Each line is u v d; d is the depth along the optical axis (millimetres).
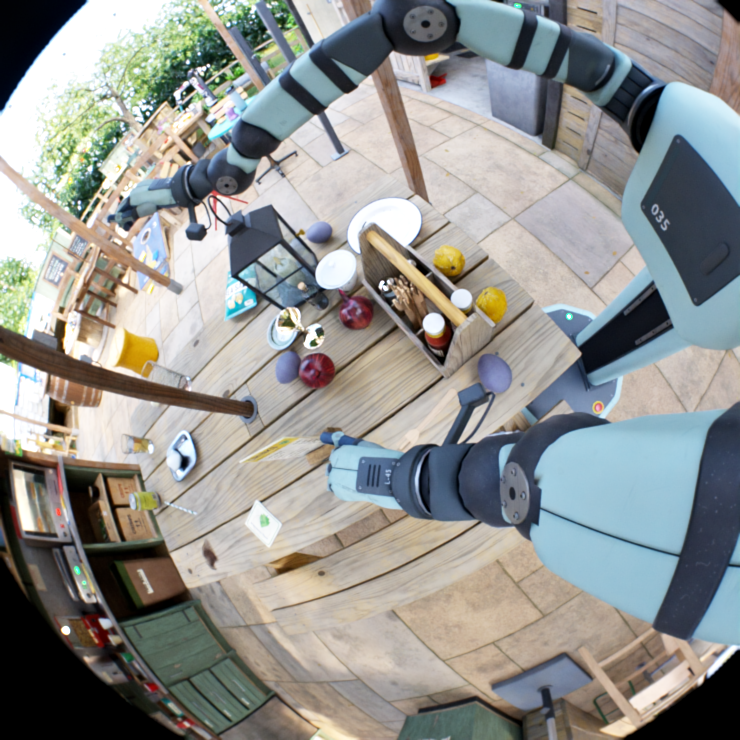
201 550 533
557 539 71
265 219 495
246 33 3874
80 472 938
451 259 553
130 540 1015
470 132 1789
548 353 509
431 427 521
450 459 190
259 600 1070
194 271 2086
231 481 582
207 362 721
